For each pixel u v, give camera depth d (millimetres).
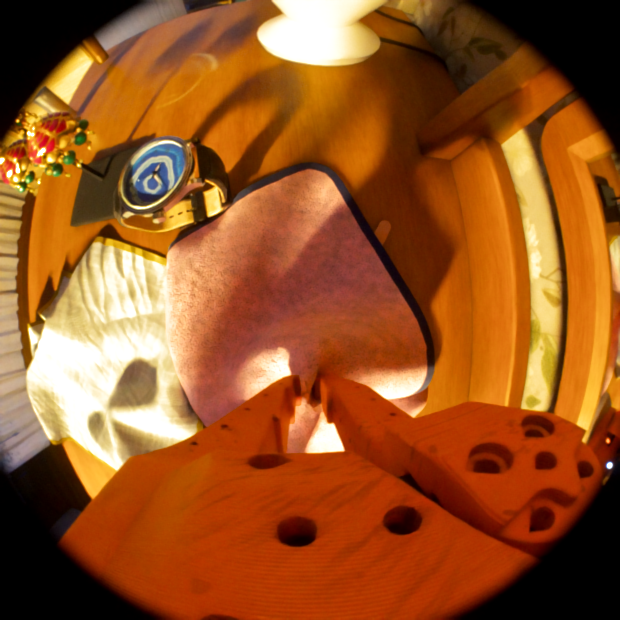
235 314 133
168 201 85
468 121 96
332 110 143
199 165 90
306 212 142
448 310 155
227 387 113
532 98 53
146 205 87
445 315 155
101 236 139
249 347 122
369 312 127
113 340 142
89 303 130
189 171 85
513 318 113
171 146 86
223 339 131
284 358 94
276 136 142
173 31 124
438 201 150
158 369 135
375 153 146
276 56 137
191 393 122
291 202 141
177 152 86
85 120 63
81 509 885
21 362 789
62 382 135
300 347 92
